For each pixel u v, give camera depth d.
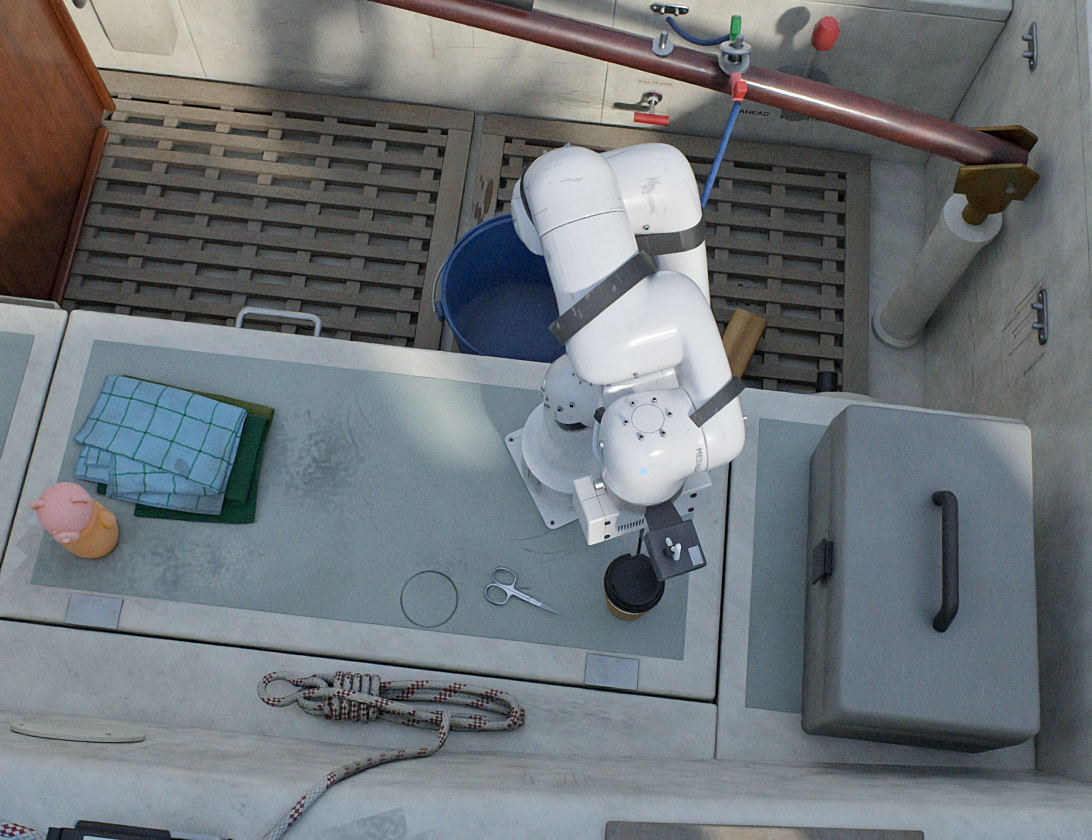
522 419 1.522
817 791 1.112
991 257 1.742
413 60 2.025
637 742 1.390
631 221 1.141
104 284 2.015
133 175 2.049
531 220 1.111
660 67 1.449
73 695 1.391
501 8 1.408
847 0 1.784
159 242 2.044
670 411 1.028
